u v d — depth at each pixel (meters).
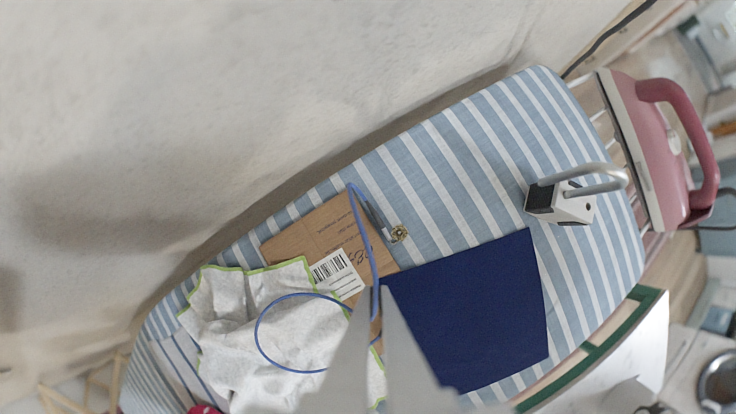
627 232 0.236
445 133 0.261
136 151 0.103
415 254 0.256
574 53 0.432
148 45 0.060
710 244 0.724
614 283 0.234
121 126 0.081
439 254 0.255
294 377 0.244
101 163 0.085
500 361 0.241
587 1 0.182
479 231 0.253
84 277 0.138
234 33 0.087
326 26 0.117
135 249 0.186
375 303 0.170
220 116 0.134
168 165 0.136
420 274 0.251
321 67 0.151
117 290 0.220
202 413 0.233
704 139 0.110
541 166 0.251
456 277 0.250
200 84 0.101
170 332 0.271
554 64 0.451
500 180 0.254
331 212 0.260
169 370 0.268
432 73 0.243
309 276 0.256
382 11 0.124
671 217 0.191
